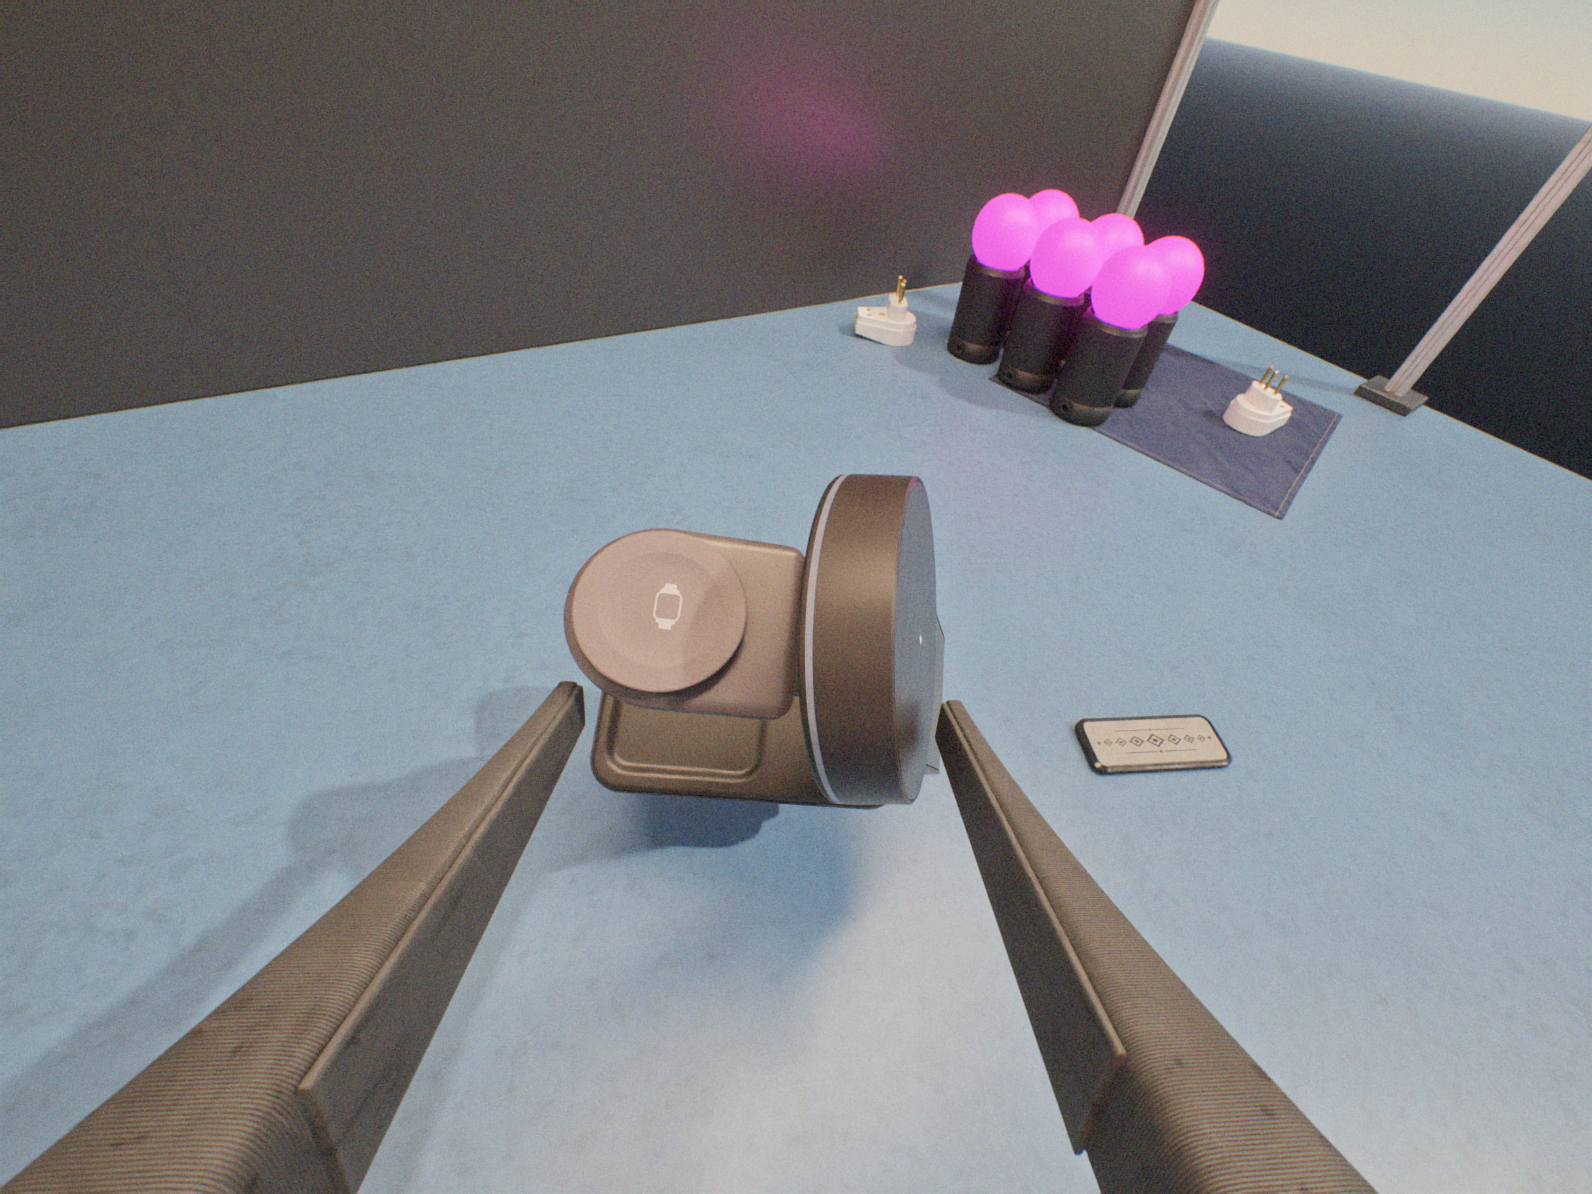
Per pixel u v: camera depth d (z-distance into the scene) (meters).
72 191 0.336
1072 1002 0.074
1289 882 0.294
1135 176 0.872
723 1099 0.209
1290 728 0.361
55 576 0.309
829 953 0.244
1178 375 0.695
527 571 0.357
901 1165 0.205
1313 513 0.533
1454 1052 0.254
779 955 0.241
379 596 0.330
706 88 0.489
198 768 0.257
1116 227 0.548
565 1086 0.206
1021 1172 0.208
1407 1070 0.246
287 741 0.270
